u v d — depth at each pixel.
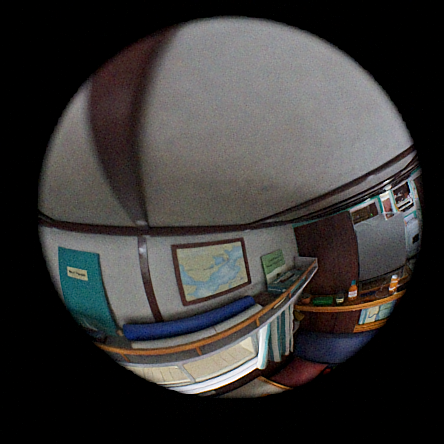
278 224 0.678
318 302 0.493
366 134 0.054
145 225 0.233
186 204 0.190
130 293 0.216
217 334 0.178
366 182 0.230
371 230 0.812
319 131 0.071
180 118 0.054
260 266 0.564
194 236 0.434
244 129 0.072
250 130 0.073
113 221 0.197
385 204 1.952
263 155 0.104
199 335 0.186
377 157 0.089
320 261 0.667
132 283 0.237
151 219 0.235
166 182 0.117
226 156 0.099
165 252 0.350
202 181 0.132
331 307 0.371
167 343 0.126
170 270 0.335
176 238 0.391
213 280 0.402
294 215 0.584
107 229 0.212
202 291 0.360
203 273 0.393
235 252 0.506
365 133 0.054
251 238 0.596
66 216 0.086
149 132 0.055
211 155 0.094
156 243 0.342
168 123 0.055
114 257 0.232
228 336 0.208
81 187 0.062
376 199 1.185
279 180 0.160
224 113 0.057
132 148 0.052
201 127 0.065
